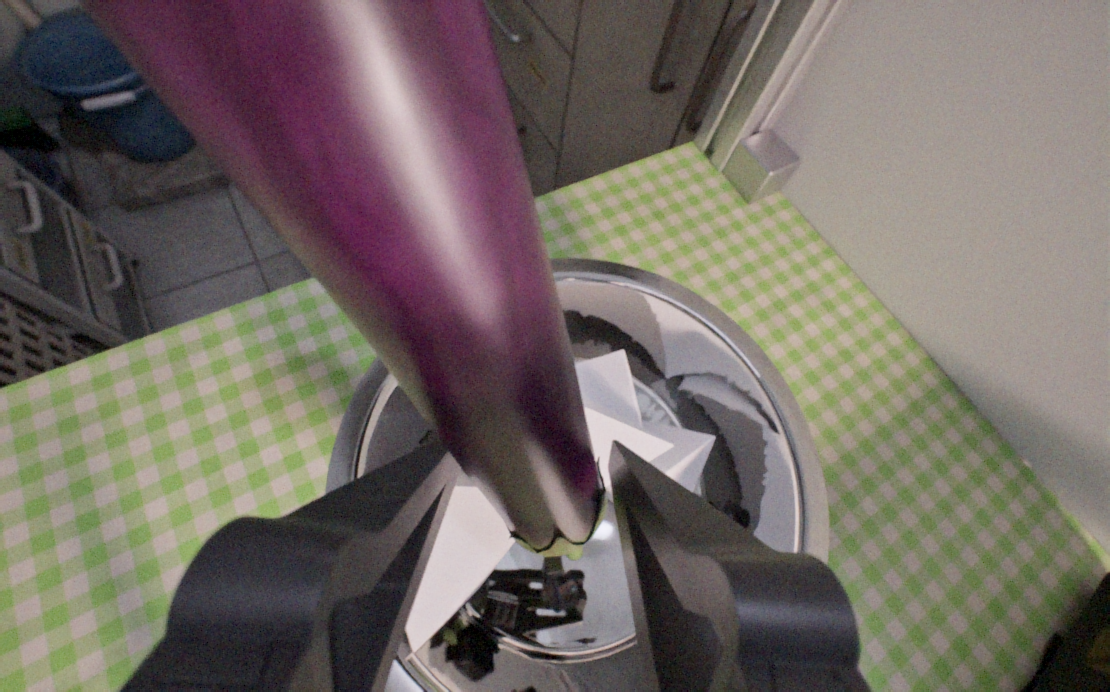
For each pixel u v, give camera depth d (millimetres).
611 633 238
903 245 325
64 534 224
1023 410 304
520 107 955
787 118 361
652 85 545
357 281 70
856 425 310
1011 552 288
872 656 251
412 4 51
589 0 631
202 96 53
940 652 257
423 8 52
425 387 88
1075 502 300
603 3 610
